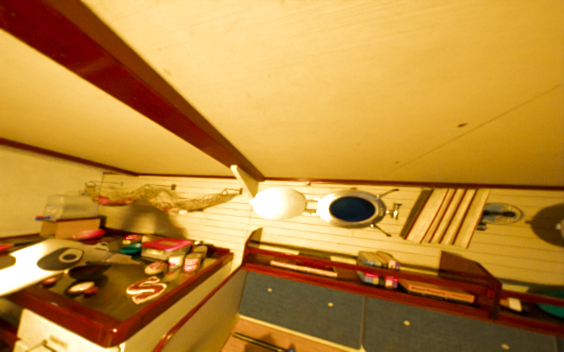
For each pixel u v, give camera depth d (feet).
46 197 3.348
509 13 0.460
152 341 1.486
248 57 0.667
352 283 1.864
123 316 1.384
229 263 2.876
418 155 1.446
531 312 1.645
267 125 1.185
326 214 2.461
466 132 1.041
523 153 1.236
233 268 2.963
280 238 2.764
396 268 1.906
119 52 0.636
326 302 2.225
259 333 2.389
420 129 1.056
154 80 0.781
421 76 0.681
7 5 0.475
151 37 0.622
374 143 1.304
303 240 2.654
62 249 1.308
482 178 1.881
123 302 1.554
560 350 1.634
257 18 0.528
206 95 0.923
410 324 1.944
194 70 0.758
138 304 1.535
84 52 0.610
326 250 2.544
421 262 2.195
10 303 1.992
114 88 0.798
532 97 0.732
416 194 2.272
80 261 1.459
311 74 0.721
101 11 0.549
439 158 1.466
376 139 1.238
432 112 0.889
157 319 1.498
